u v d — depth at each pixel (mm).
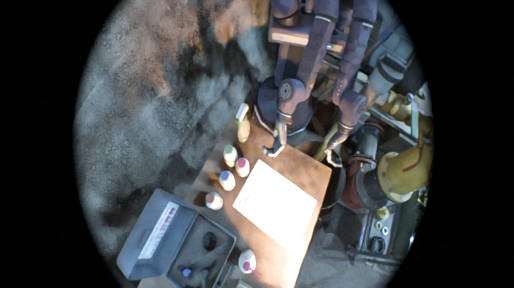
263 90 1614
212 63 1319
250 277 640
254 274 644
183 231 638
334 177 1394
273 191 769
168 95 1071
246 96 1712
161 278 622
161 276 625
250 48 1689
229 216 726
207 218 664
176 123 1176
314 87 1966
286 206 745
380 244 1163
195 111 1281
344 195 1286
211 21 1197
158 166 1127
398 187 796
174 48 981
